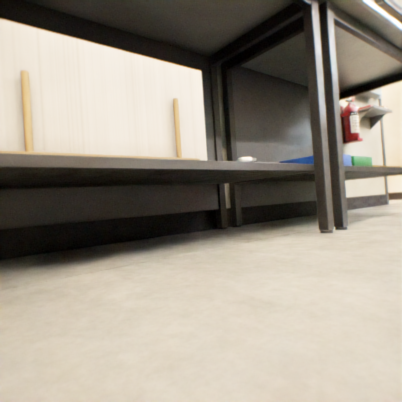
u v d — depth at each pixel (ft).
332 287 1.548
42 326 1.290
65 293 1.785
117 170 2.317
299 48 5.079
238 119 5.488
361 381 0.768
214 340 1.049
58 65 2.348
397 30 4.723
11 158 1.804
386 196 9.474
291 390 0.751
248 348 0.977
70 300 1.638
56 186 3.367
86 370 0.911
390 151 12.859
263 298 1.452
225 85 5.341
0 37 2.124
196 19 4.074
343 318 1.158
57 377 0.884
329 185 3.673
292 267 2.040
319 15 3.940
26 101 2.135
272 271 1.968
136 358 0.962
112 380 0.849
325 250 2.567
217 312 1.311
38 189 3.470
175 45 4.705
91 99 2.491
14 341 1.157
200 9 3.868
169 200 4.521
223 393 0.758
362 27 4.463
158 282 1.889
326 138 3.685
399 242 2.706
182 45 4.720
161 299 1.545
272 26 4.118
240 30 4.414
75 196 3.712
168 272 2.147
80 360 0.975
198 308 1.377
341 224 3.842
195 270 2.151
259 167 3.128
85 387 0.824
